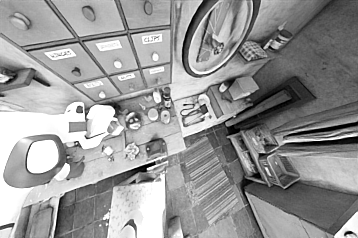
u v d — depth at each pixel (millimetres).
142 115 774
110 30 270
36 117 199
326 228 555
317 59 713
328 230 536
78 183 559
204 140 1587
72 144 581
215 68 711
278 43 641
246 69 1065
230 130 1692
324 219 601
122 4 233
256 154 1157
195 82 969
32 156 172
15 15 186
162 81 547
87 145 348
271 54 679
